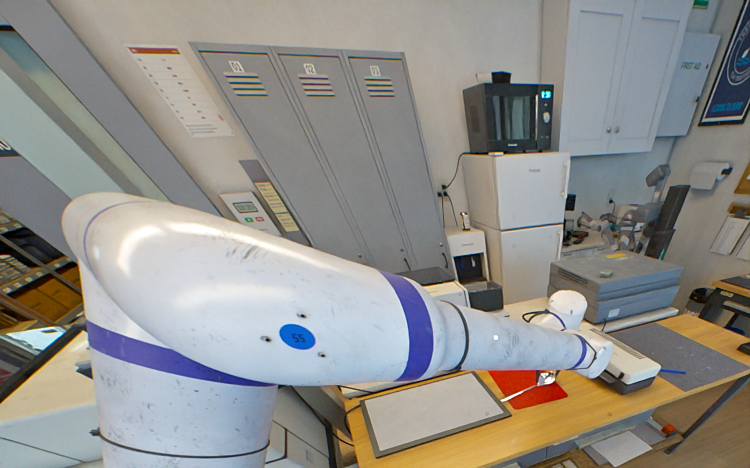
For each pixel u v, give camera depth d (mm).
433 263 1939
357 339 184
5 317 2852
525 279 2158
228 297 135
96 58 1086
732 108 1881
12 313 3035
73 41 1033
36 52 1029
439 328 232
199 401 235
